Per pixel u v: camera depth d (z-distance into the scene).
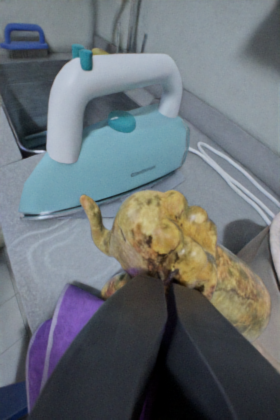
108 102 0.579
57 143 0.152
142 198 0.090
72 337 0.126
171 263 0.082
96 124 0.196
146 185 0.256
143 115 0.238
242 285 0.091
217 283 0.088
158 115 0.250
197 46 0.390
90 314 0.132
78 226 0.206
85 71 0.132
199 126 0.452
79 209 0.205
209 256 0.085
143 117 0.234
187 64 0.427
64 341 0.125
